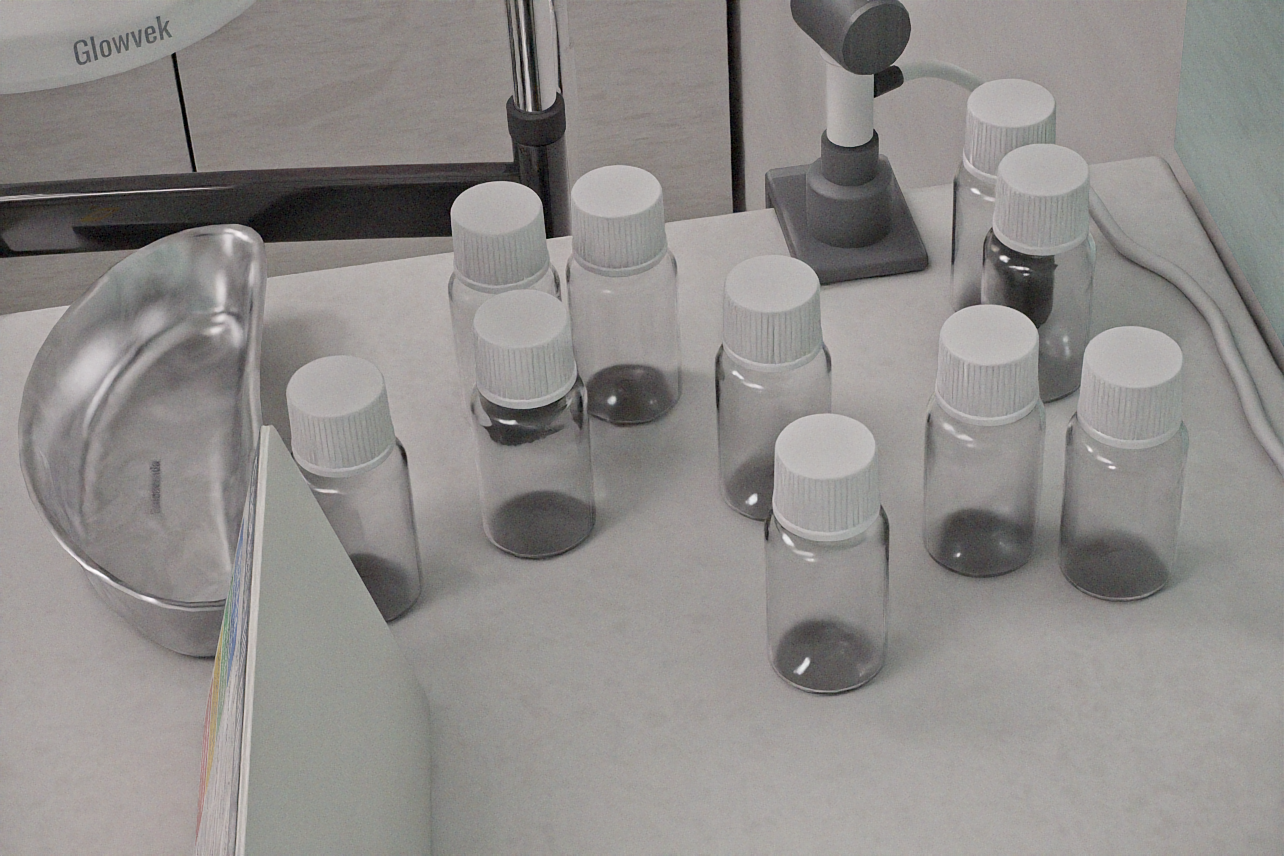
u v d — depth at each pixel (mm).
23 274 2180
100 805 848
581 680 879
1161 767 840
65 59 751
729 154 2220
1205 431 954
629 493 944
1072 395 972
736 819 832
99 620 909
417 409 982
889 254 1024
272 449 789
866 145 1012
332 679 781
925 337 1000
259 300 975
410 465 960
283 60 2096
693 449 959
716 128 2202
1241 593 894
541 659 886
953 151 1486
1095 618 889
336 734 770
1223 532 916
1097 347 853
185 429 978
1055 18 1244
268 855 688
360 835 765
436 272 1042
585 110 2170
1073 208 920
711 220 1059
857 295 1020
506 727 865
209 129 2124
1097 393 847
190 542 934
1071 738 850
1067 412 965
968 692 867
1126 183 1064
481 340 872
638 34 2134
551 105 1429
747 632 891
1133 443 851
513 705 872
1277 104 953
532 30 1395
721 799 838
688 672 879
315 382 858
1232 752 843
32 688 887
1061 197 915
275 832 698
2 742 869
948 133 1491
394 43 2103
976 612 893
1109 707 859
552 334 870
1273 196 971
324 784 747
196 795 849
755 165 2180
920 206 1059
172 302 1014
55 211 1458
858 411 971
